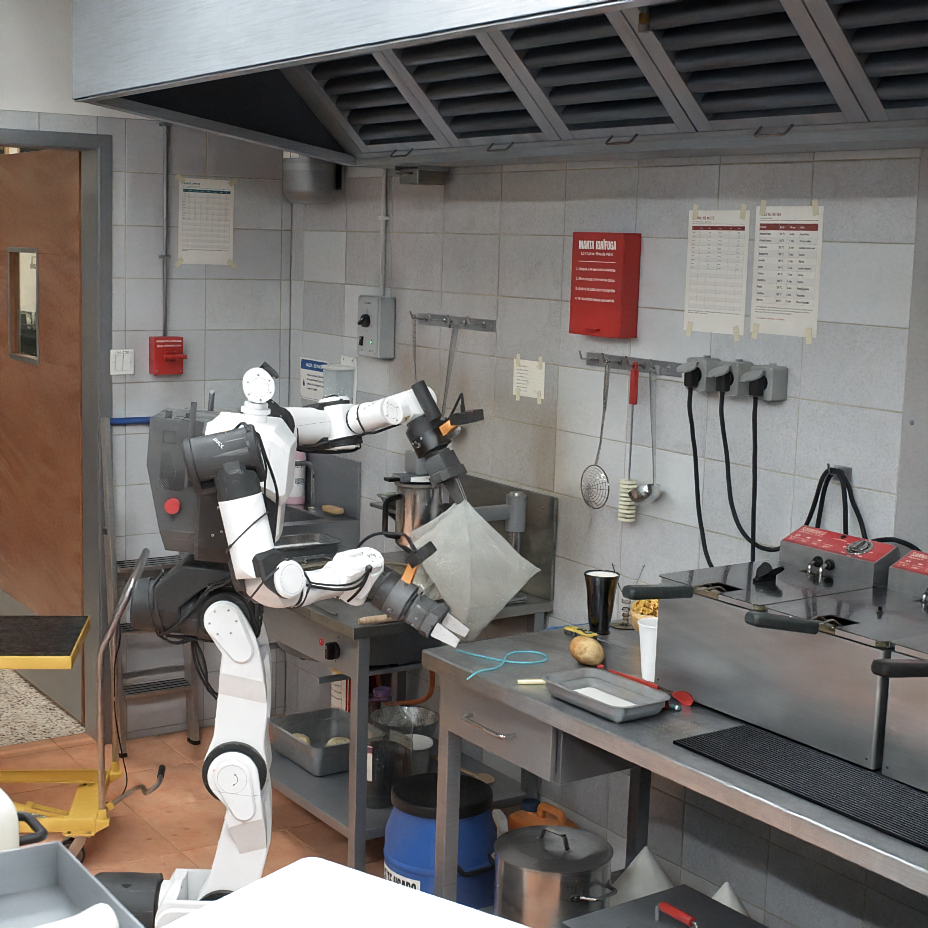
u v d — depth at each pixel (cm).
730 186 355.2
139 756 514.5
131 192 503.0
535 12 236.9
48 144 483.8
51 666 409.7
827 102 296.9
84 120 490.2
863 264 323.3
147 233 508.3
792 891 351.6
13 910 127.4
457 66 380.1
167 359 507.3
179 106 429.0
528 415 427.5
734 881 367.9
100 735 416.5
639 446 388.3
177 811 466.2
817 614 280.5
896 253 315.7
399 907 235.1
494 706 324.1
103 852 432.9
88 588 524.9
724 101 319.2
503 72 365.8
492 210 436.1
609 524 400.3
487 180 437.3
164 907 326.9
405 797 374.8
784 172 340.7
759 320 349.9
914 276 311.8
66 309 529.4
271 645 446.9
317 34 295.2
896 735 260.2
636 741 282.0
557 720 300.6
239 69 326.0
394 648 421.0
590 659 329.0
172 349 514.1
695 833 378.9
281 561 299.4
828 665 273.2
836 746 272.7
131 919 118.1
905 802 252.2
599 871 333.1
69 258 524.0
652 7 314.1
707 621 299.3
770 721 286.3
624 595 285.7
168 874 419.5
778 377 341.8
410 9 266.8
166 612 319.7
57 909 127.9
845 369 329.3
